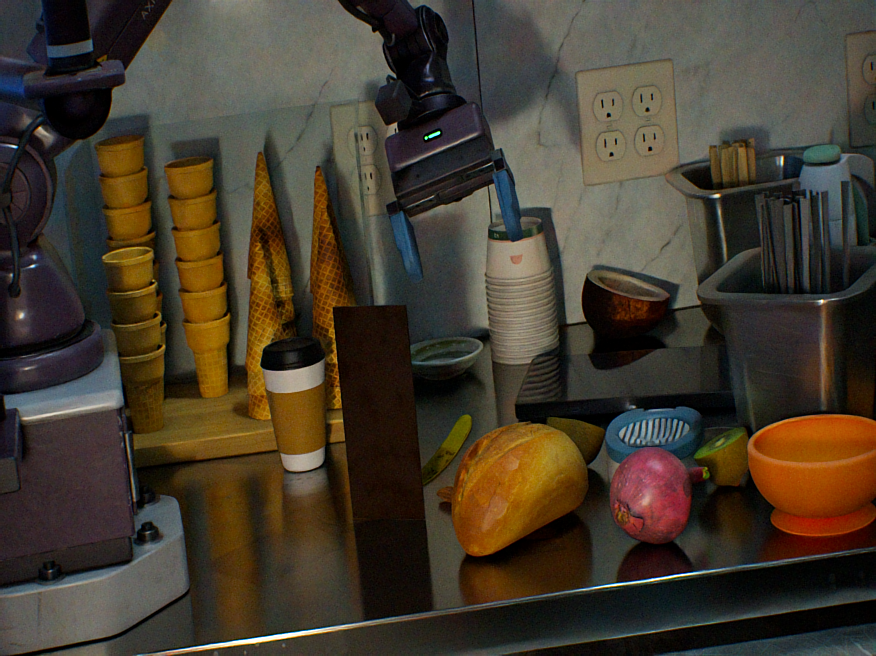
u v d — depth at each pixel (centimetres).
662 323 242.7
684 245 245.9
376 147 240.9
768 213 189.5
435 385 231.1
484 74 240.5
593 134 242.1
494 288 234.2
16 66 137.7
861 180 212.3
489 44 239.8
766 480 177.5
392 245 243.8
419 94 194.6
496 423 216.1
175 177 223.8
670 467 177.1
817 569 173.9
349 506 198.5
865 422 183.3
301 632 172.3
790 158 239.8
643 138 243.0
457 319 246.1
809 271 191.1
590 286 236.7
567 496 184.4
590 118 241.7
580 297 246.4
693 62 241.6
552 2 239.3
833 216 201.4
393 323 189.3
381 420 191.9
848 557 173.8
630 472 177.5
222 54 238.3
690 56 241.5
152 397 219.5
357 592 178.4
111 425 173.8
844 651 170.8
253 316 218.5
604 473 198.2
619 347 235.9
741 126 243.4
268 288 218.4
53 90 127.5
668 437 195.6
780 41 241.7
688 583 173.4
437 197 195.5
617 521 177.9
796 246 188.6
